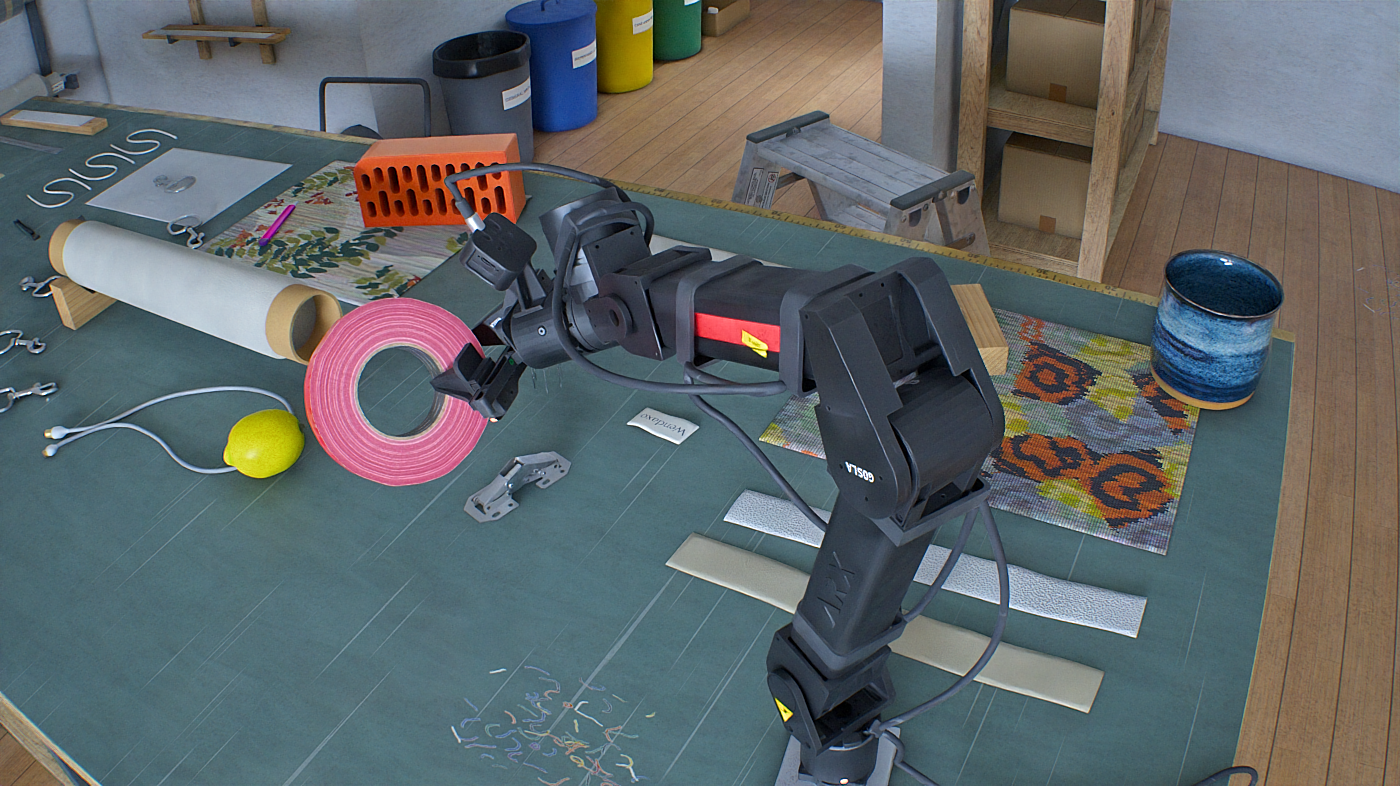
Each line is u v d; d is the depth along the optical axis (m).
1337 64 3.492
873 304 0.584
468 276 1.518
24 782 1.799
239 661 0.959
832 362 0.560
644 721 0.901
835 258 1.506
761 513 1.101
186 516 1.130
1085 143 2.750
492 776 0.857
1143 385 1.236
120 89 4.391
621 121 4.239
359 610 1.014
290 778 0.851
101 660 0.953
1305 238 3.322
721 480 1.148
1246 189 3.619
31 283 1.593
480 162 1.576
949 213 1.996
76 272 1.417
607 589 1.029
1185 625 0.940
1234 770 0.797
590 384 1.296
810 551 1.057
